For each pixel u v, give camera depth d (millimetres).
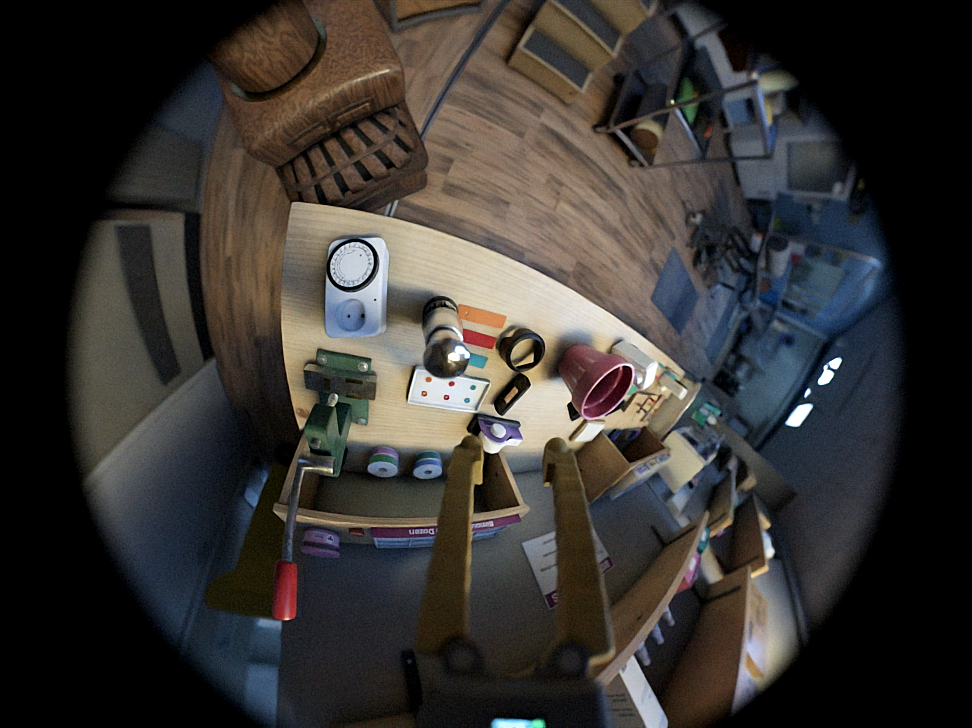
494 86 436
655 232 1116
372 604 207
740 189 935
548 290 341
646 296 1445
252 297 642
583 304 378
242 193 354
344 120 179
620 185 868
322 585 192
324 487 376
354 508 374
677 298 1585
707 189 925
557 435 618
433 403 395
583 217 965
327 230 191
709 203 1022
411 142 373
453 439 481
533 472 711
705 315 2021
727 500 558
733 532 533
